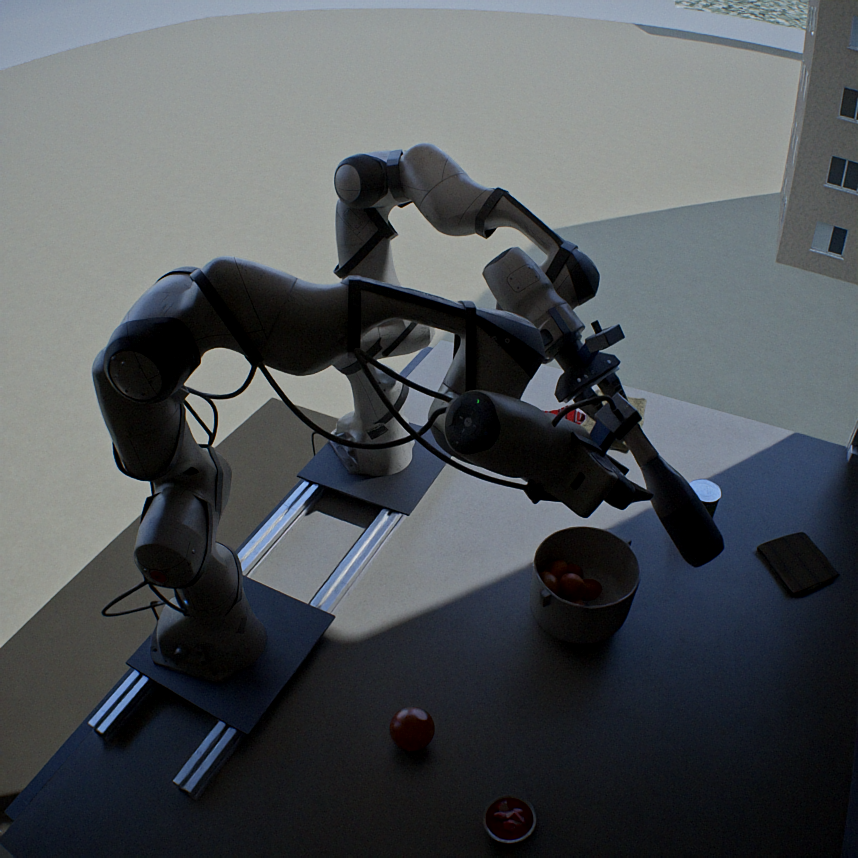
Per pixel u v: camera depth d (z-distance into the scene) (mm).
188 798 1015
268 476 3020
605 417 858
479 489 1630
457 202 1163
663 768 1050
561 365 1066
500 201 1161
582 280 1116
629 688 1187
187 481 1003
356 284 785
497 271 1067
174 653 1144
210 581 1045
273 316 758
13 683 2107
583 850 943
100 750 1073
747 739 1076
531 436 753
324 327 773
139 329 738
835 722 1077
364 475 1604
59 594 2454
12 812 952
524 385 835
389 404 771
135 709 1138
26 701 2054
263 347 772
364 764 1082
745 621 1289
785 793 980
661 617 1313
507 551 1472
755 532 1486
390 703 1180
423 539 1505
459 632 1305
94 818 965
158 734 1111
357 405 1527
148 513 969
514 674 1225
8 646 2235
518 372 817
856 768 979
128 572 2561
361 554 1418
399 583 1406
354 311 778
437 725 1143
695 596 1351
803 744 1052
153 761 1066
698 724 1113
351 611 1349
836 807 941
